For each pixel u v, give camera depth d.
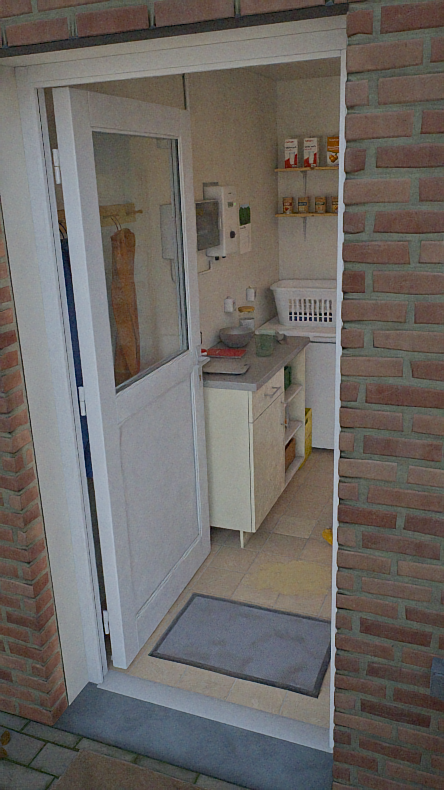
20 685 2.351
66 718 2.375
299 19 1.445
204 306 3.701
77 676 2.470
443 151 1.338
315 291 4.356
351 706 1.840
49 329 2.115
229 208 3.609
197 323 2.986
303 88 4.503
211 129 3.594
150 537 2.733
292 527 3.609
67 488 2.290
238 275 4.163
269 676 2.530
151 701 2.436
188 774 2.134
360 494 1.639
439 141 1.338
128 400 2.431
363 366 1.535
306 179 4.675
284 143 4.659
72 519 2.324
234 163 3.946
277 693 2.453
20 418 2.044
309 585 3.090
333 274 4.809
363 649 1.769
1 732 2.325
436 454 1.533
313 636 2.740
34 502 2.147
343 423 1.594
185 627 2.826
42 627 2.239
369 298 1.486
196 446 3.099
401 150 1.366
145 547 2.695
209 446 3.315
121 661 2.578
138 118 2.342
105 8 1.509
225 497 3.372
